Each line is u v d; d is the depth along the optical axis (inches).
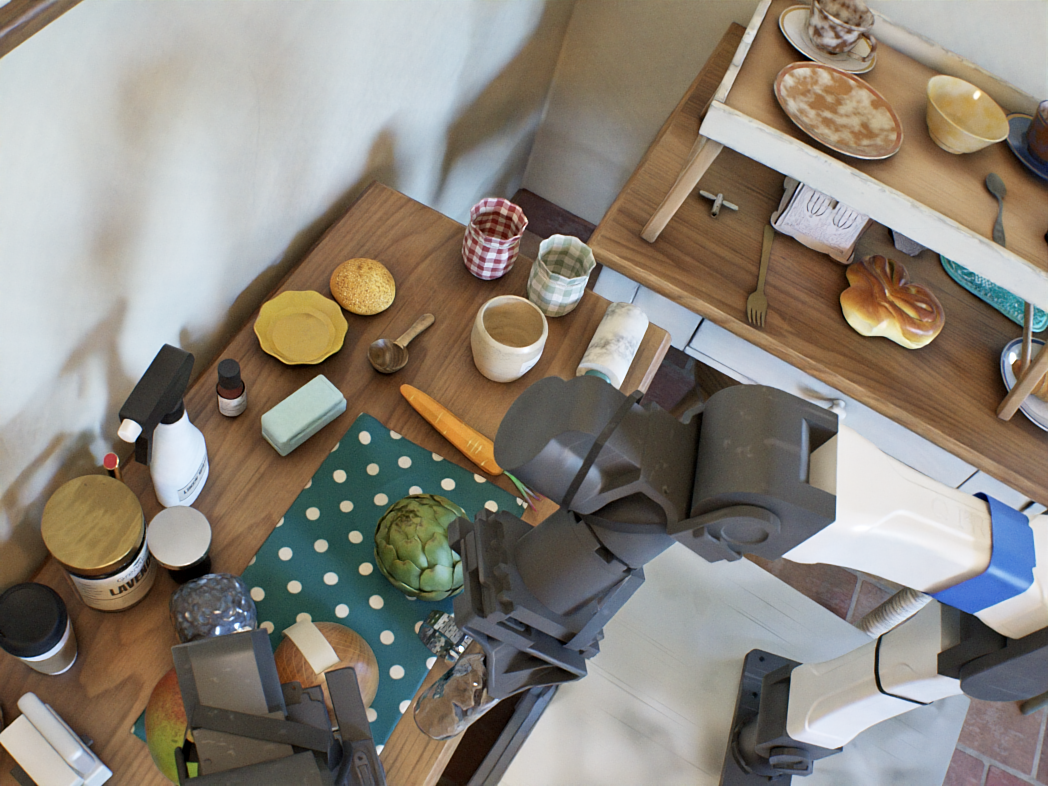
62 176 25.02
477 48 53.98
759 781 33.91
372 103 43.96
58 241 26.39
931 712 37.31
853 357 48.11
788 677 30.64
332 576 35.39
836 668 28.20
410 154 53.01
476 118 61.43
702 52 67.65
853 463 19.11
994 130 43.66
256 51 31.60
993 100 48.11
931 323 48.57
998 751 68.84
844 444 19.29
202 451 34.61
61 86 22.96
